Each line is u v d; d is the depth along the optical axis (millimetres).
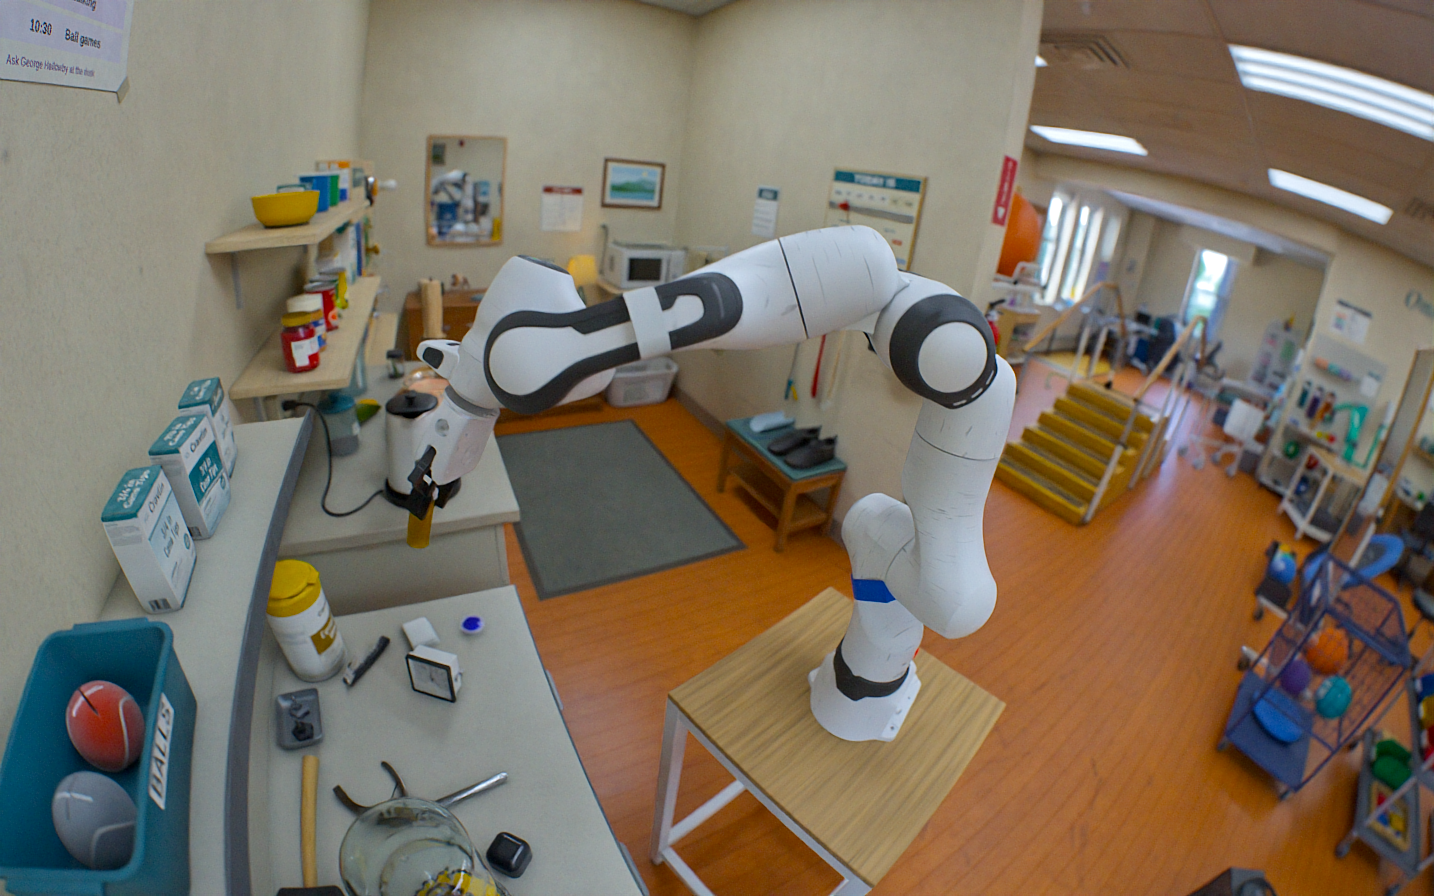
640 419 3653
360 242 1796
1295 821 913
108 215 328
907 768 698
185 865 143
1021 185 5377
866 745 738
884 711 727
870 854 566
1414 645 1511
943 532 581
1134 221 8000
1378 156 1313
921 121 1884
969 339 442
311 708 633
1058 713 1652
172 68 403
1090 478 3166
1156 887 917
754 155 2876
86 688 169
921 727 772
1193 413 5952
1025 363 3289
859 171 2199
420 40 2446
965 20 1600
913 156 1953
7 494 173
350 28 1723
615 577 2189
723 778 1405
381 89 2462
